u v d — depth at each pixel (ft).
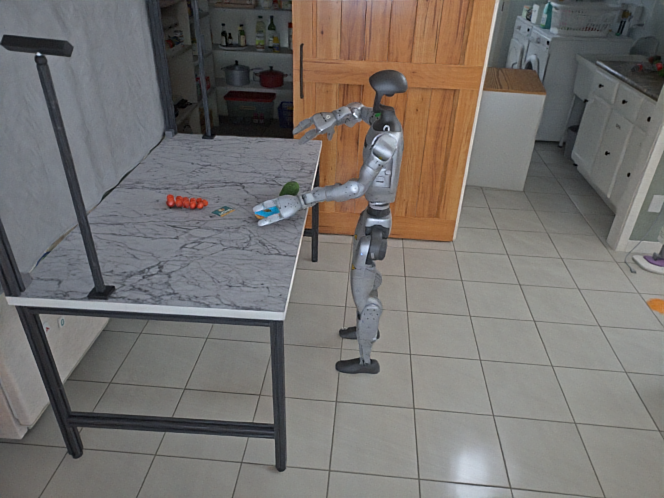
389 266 10.329
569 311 9.238
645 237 10.906
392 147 5.846
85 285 5.274
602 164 12.765
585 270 10.407
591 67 14.069
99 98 6.765
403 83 5.867
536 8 17.348
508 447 6.730
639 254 11.002
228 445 6.629
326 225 11.211
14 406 6.193
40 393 6.482
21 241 5.306
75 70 6.220
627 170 11.538
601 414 7.251
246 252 5.901
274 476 6.272
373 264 6.843
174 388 7.434
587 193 13.599
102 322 7.907
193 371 7.720
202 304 5.057
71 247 5.889
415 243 11.135
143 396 7.286
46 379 5.723
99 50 6.760
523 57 18.035
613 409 7.336
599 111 13.205
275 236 6.232
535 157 15.761
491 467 6.468
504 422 7.075
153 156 8.312
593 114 13.542
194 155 8.403
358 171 10.535
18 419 6.334
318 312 9.004
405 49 9.246
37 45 3.888
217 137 9.169
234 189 7.339
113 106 7.212
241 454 6.521
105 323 8.033
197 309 5.028
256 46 16.280
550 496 6.163
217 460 6.447
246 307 5.035
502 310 9.204
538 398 7.462
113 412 7.035
